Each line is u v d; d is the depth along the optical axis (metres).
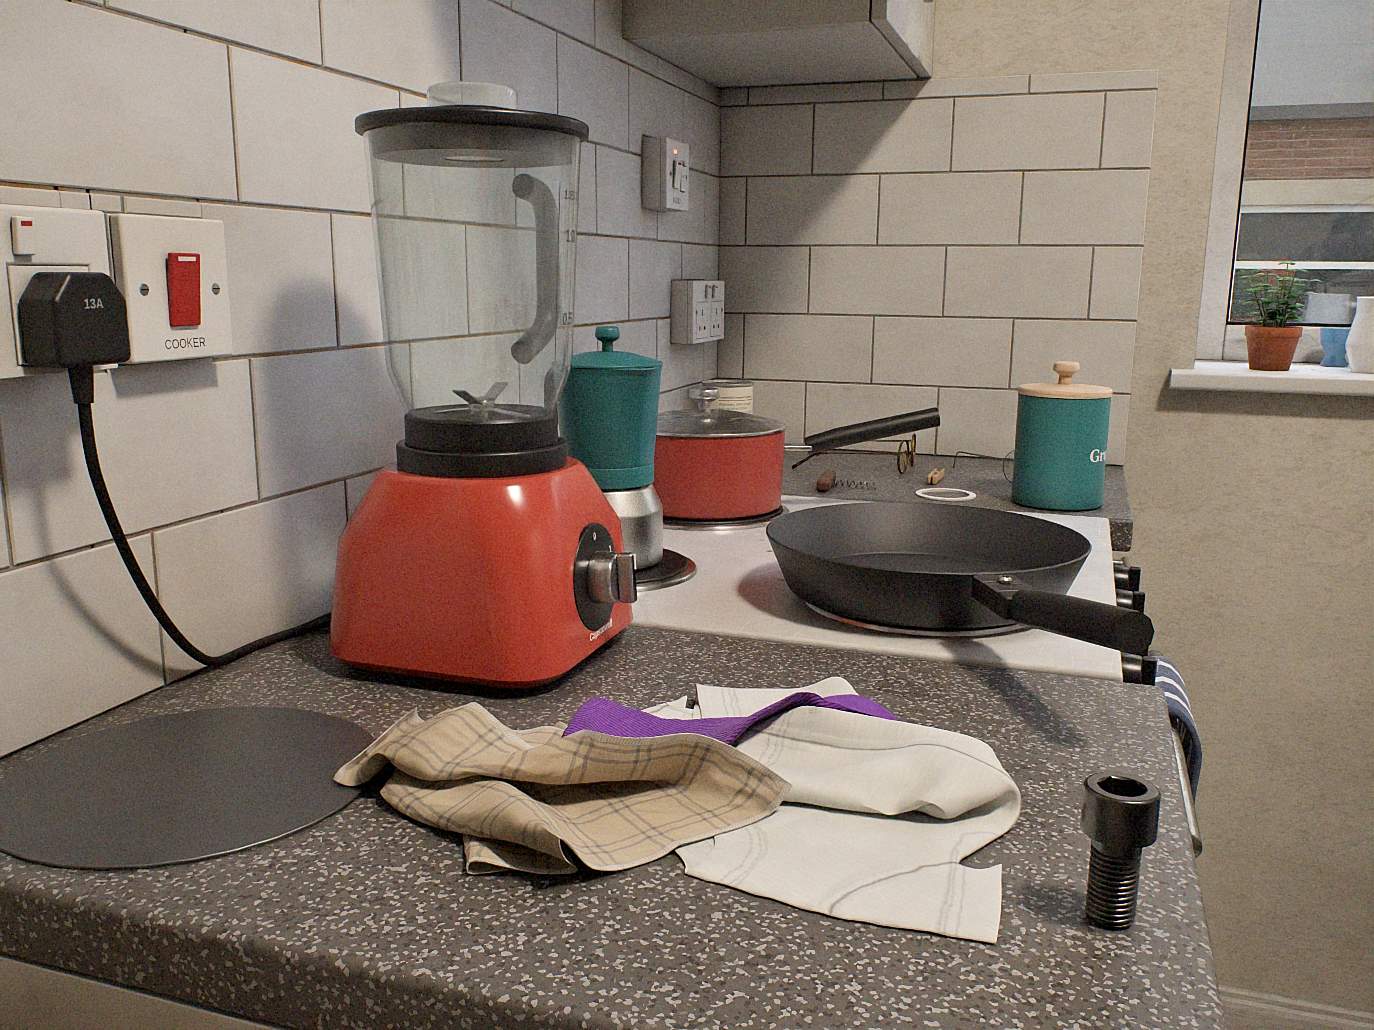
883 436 1.273
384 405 0.953
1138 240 1.583
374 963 0.448
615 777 0.573
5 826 0.550
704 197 1.695
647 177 1.456
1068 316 1.631
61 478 0.654
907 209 1.674
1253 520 1.609
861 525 1.055
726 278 1.782
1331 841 1.657
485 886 0.505
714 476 1.196
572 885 0.506
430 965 0.447
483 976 0.440
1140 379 1.621
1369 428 1.540
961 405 1.703
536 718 0.695
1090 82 1.564
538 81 1.169
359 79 0.891
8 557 0.625
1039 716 0.705
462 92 1.033
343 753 0.637
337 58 0.860
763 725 0.633
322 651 0.815
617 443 0.974
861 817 0.566
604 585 0.762
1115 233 1.590
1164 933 0.473
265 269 0.803
